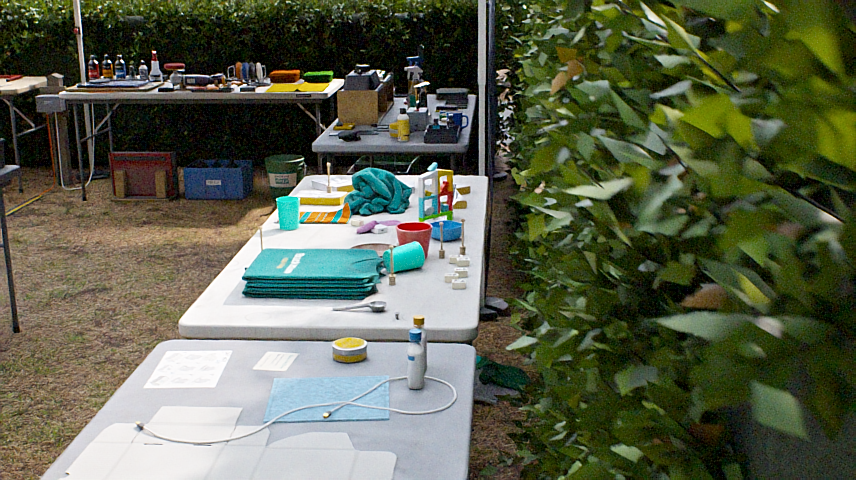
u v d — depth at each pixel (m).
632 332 1.152
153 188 7.280
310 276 2.754
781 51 0.363
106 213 6.917
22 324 4.853
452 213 3.490
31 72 8.235
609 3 1.447
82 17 7.956
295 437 1.978
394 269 2.967
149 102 7.014
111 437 1.988
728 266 0.526
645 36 0.909
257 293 2.802
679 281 0.856
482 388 3.978
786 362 0.487
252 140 8.238
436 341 2.564
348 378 2.246
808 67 0.372
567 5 1.338
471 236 3.365
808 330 0.498
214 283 2.919
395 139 5.120
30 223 6.680
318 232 3.437
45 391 4.100
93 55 8.133
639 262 1.155
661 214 0.788
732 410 1.034
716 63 0.809
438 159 8.191
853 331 0.498
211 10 7.836
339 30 7.979
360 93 5.504
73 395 4.057
